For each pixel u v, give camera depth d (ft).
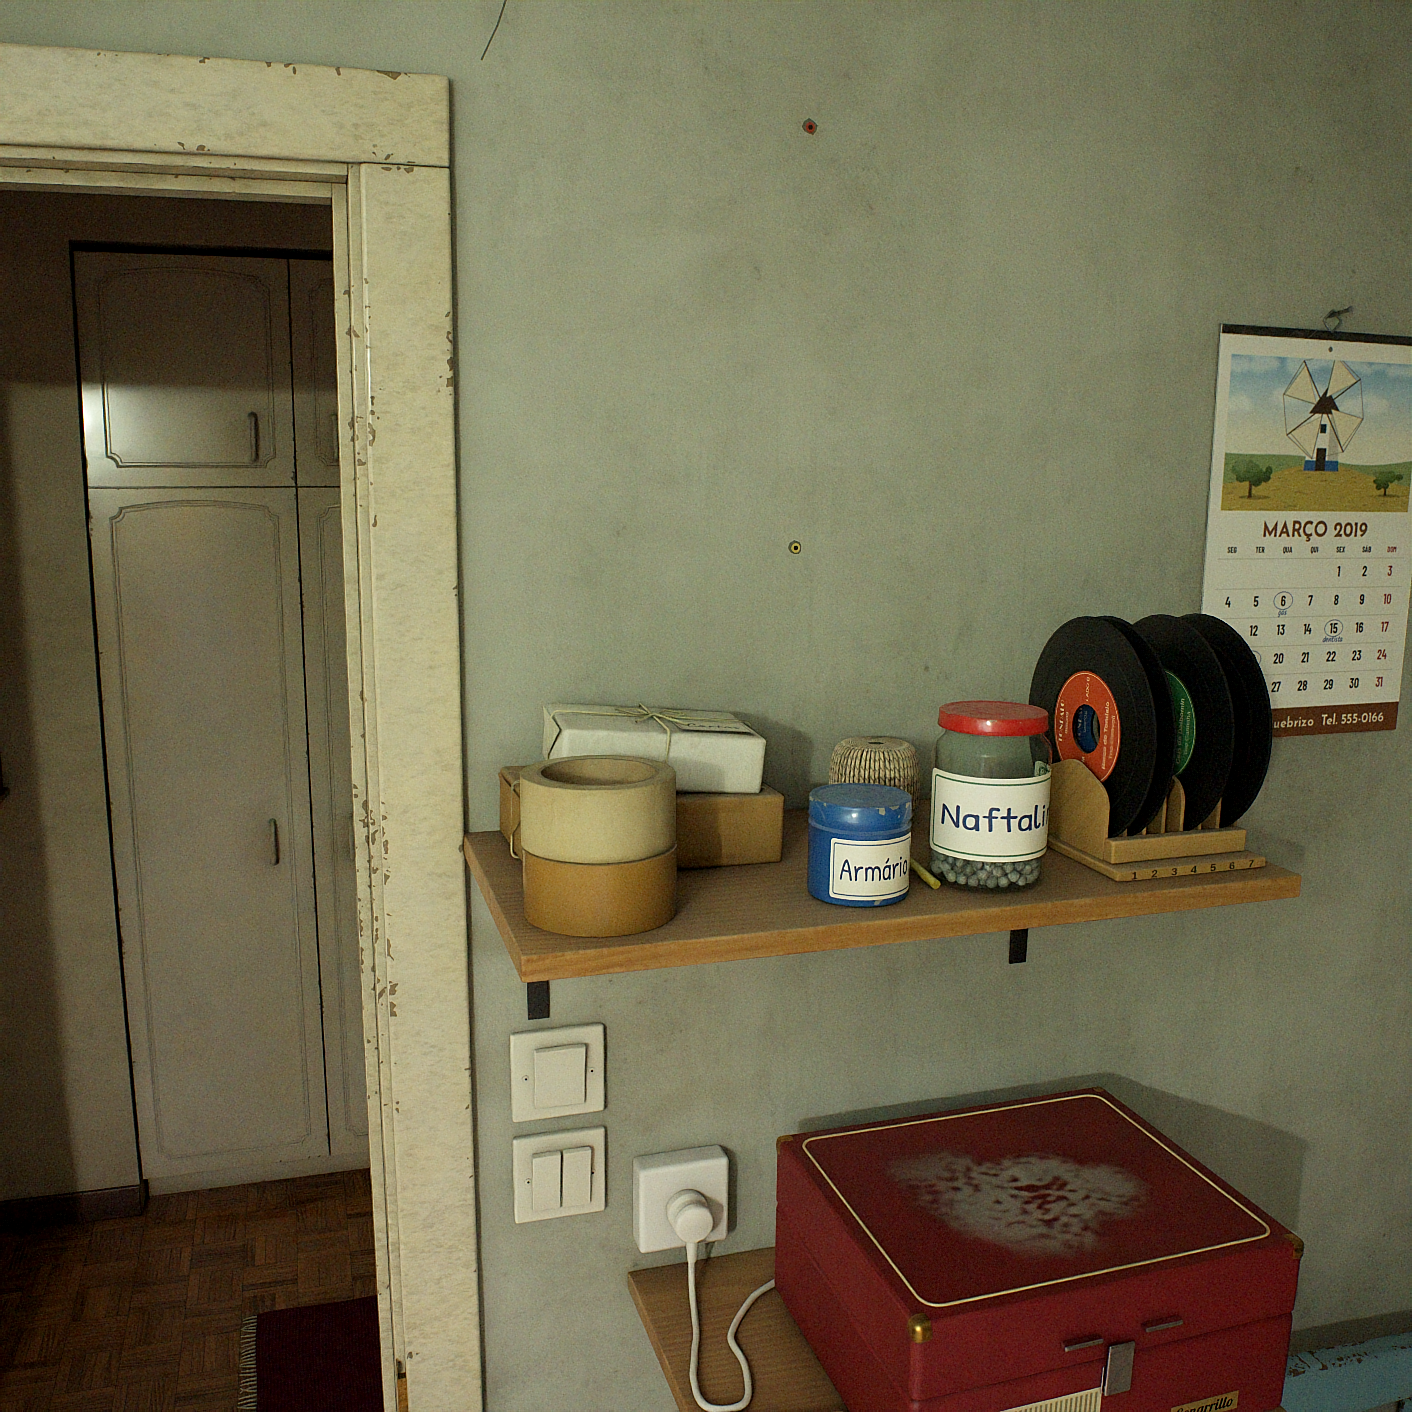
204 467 9.611
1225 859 3.229
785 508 3.626
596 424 3.429
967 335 3.696
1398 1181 4.828
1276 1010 4.487
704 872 3.185
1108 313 3.816
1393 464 4.206
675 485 3.522
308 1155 10.790
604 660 3.549
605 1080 3.772
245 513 9.763
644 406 3.458
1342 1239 4.793
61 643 9.488
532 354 3.348
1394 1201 4.841
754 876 3.157
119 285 9.229
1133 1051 4.329
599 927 2.731
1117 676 3.171
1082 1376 3.035
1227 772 3.132
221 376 9.542
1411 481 4.240
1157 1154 3.601
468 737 3.476
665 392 3.468
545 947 2.676
